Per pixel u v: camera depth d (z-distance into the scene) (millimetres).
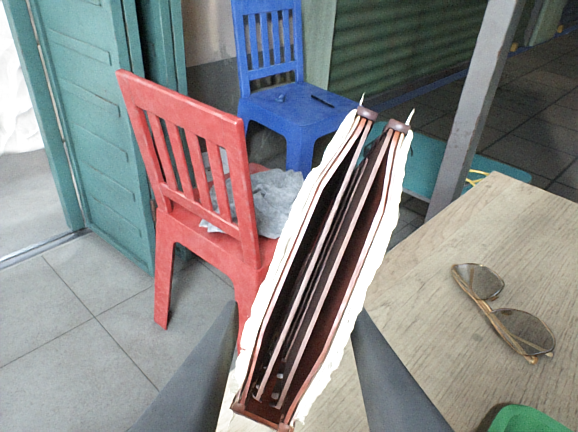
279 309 198
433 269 544
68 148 1529
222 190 898
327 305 174
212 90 1846
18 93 1516
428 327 469
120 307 1442
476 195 691
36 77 1371
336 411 386
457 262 558
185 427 87
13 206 1854
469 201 675
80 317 1400
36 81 1376
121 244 1615
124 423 1132
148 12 1167
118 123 1256
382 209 126
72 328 1364
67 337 1336
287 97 1842
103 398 1184
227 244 1051
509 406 374
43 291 1480
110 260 1620
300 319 172
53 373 1236
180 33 1184
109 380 1228
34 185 1990
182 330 1381
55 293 1476
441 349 447
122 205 1471
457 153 964
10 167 2103
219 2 1685
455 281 529
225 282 1561
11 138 1578
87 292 1487
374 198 147
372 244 127
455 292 514
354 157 126
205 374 104
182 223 1108
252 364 128
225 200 913
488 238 602
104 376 1237
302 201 125
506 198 688
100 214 1628
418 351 443
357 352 129
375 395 101
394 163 126
